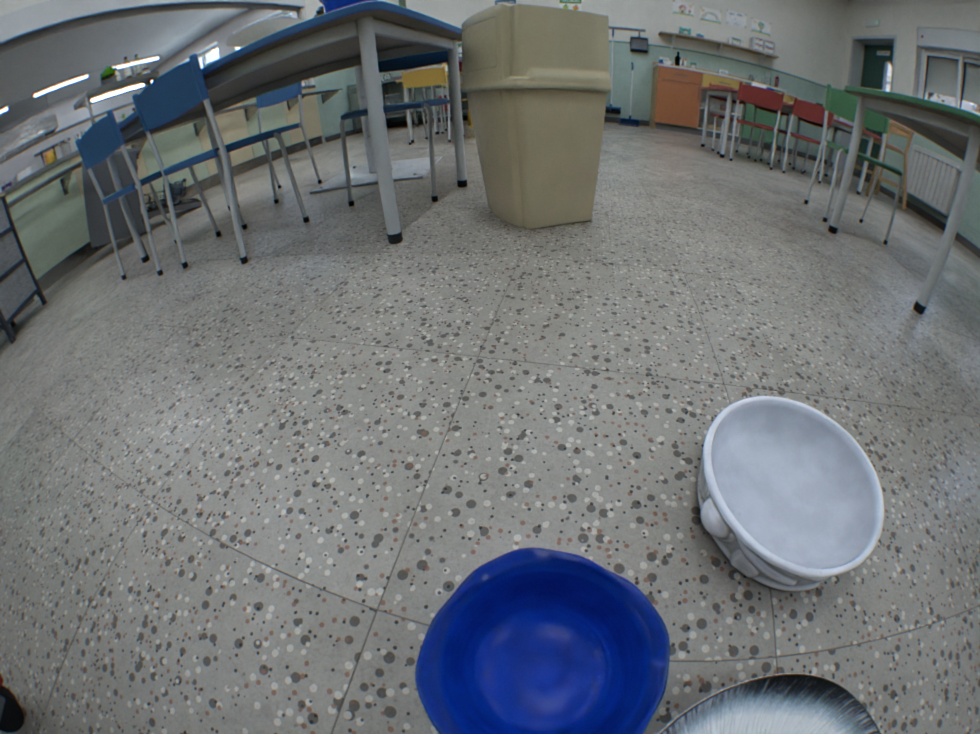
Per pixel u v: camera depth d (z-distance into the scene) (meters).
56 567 0.271
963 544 0.249
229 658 0.259
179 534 0.361
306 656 0.276
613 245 0.959
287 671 0.261
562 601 0.297
